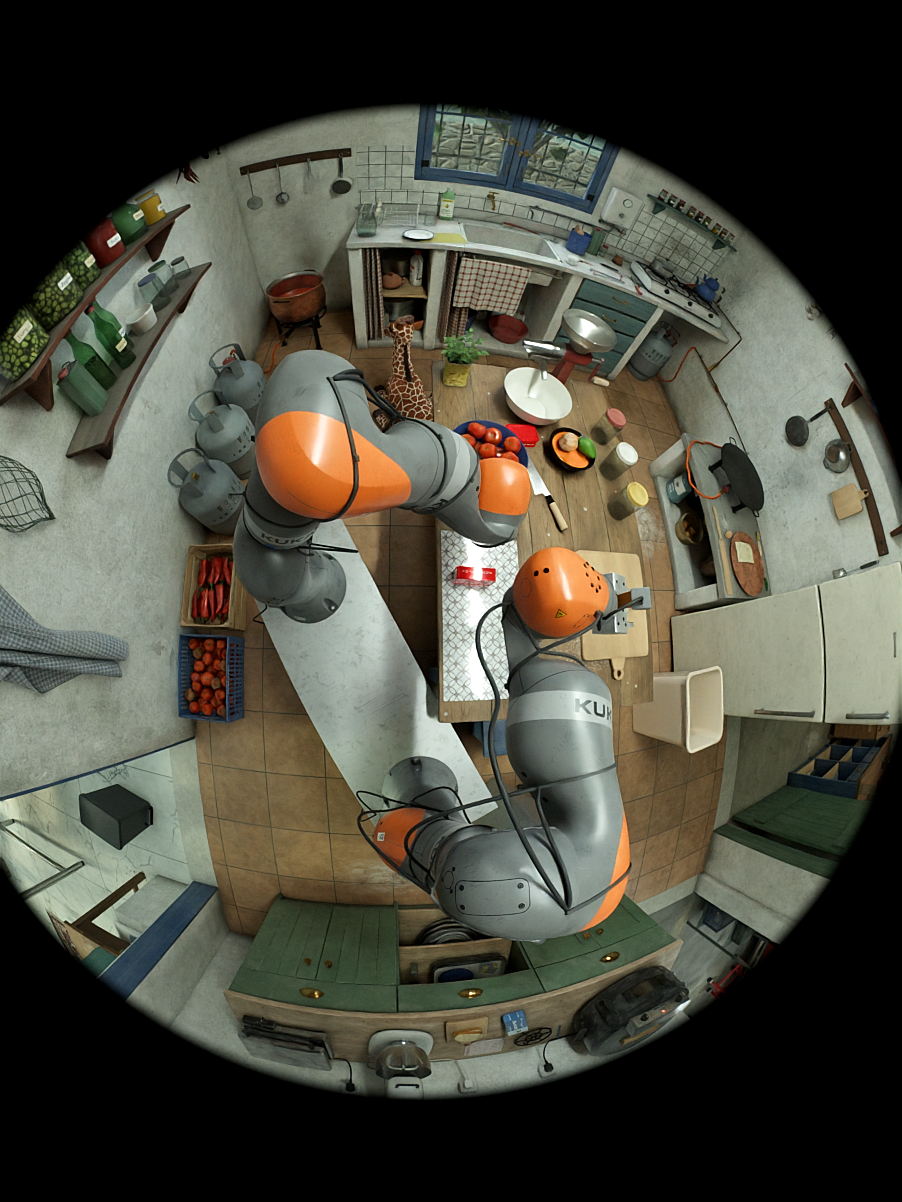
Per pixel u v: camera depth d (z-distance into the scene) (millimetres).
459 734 1642
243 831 1461
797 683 845
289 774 1546
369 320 1759
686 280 1332
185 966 771
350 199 1131
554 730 331
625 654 969
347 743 988
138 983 443
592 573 454
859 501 685
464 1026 593
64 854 1201
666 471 1889
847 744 1590
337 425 299
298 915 1214
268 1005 575
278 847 1462
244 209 1028
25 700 523
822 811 1001
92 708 826
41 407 489
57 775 586
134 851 1334
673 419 2156
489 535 591
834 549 927
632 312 1440
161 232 545
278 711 1600
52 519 625
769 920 699
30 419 461
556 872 242
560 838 284
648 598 491
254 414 1676
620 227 1115
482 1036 577
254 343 1916
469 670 946
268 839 1466
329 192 1052
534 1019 614
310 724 1601
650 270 1268
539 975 791
